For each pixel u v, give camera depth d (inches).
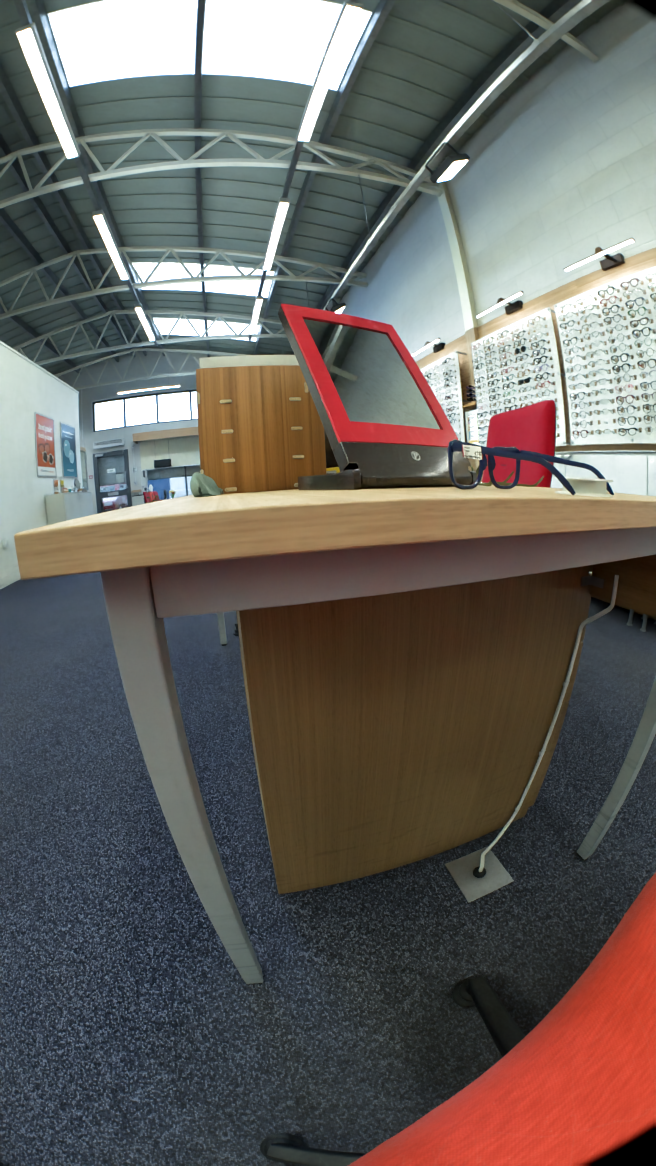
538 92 29.35
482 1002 9.55
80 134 61.77
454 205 93.09
